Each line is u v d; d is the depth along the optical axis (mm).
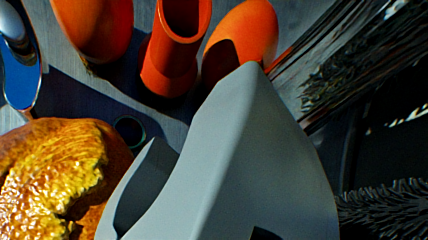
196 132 96
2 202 189
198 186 76
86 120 231
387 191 226
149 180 138
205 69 303
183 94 307
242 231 79
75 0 254
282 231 90
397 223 213
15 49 228
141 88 315
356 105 295
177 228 75
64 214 184
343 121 321
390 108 297
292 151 101
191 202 76
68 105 315
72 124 218
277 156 91
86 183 191
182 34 306
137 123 321
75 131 210
